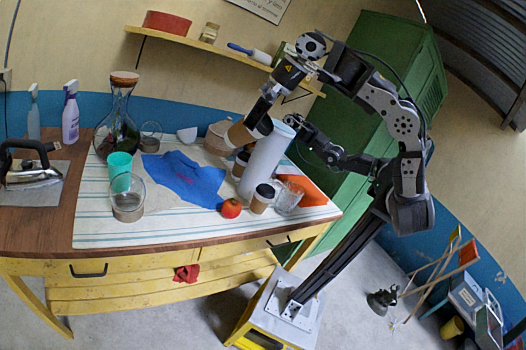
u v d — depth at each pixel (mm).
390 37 866
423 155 310
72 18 335
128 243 397
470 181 1730
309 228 916
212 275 1033
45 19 244
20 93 328
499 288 1261
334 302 1538
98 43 479
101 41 482
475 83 1472
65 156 472
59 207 347
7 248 166
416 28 742
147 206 511
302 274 1681
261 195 635
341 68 313
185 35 566
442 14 971
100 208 418
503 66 774
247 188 720
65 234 314
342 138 1146
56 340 412
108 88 620
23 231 228
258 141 665
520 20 277
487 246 1502
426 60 859
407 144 318
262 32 832
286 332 739
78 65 475
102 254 356
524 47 402
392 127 313
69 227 333
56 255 272
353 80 323
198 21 658
